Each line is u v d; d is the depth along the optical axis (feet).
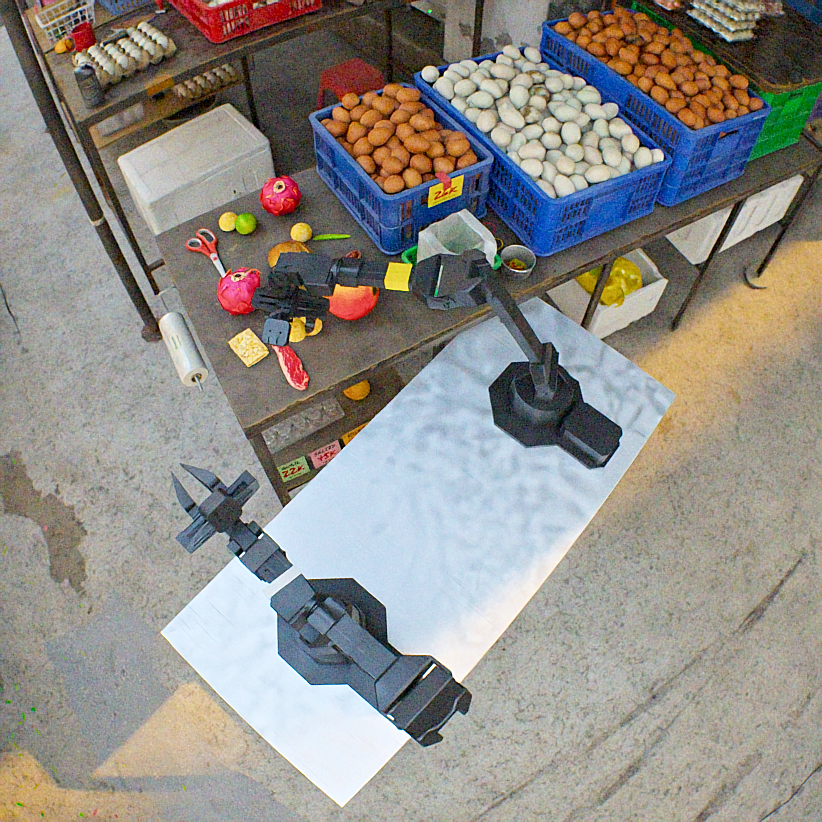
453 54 8.707
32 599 6.042
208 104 9.973
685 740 5.316
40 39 6.524
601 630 5.929
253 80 10.371
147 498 6.640
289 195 4.881
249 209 5.152
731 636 5.806
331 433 5.901
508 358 4.616
